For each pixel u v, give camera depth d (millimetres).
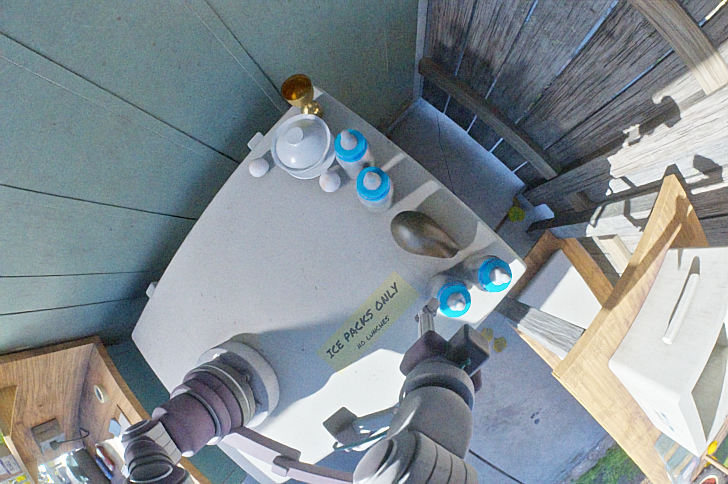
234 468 517
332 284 443
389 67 813
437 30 738
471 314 413
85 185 284
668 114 299
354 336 433
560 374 373
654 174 461
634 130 433
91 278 392
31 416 227
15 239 178
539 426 1106
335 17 472
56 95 157
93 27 145
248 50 390
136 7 176
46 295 280
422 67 942
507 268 312
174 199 508
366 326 431
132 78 252
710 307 175
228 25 317
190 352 470
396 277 431
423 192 434
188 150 452
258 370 407
